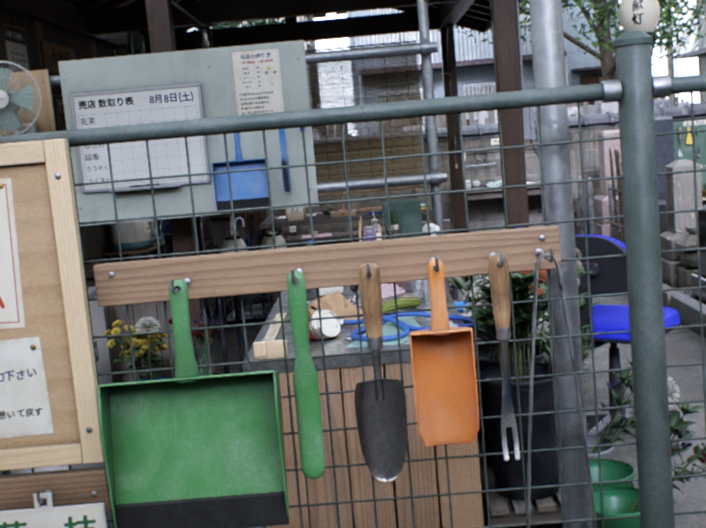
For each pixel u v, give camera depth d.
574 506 1.635
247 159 4.596
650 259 1.429
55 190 1.404
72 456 1.453
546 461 2.718
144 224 6.485
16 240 1.422
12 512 1.440
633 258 1.437
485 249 1.432
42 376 1.446
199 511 1.414
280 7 6.352
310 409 1.404
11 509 1.467
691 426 4.518
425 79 4.601
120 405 1.432
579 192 9.713
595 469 3.158
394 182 4.612
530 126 4.796
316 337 2.841
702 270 6.578
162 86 4.547
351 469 2.667
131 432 1.428
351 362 2.626
